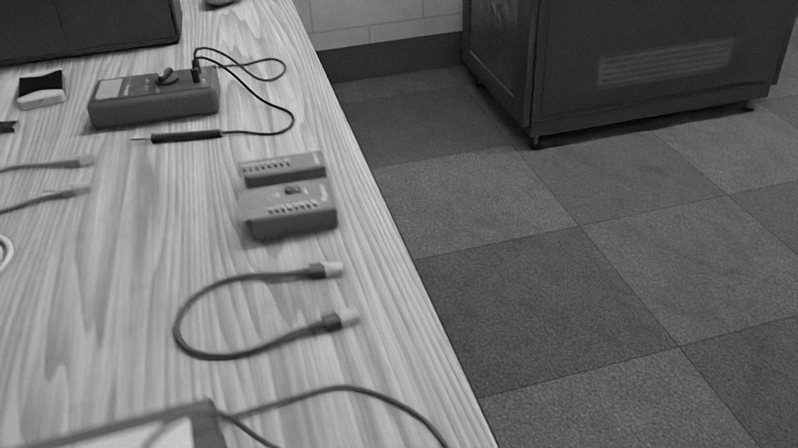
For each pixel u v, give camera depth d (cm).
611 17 210.1
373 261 68.7
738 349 157.4
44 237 74.2
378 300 64.1
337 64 278.6
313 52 113.2
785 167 219.0
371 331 60.8
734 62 232.6
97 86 96.0
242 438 52.1
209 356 58.6
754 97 244.4
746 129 239.8
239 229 74.0
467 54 264.1
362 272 67.4
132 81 96.7
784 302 169.1
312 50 113.9
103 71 110.8
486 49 245.7
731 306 168.9
